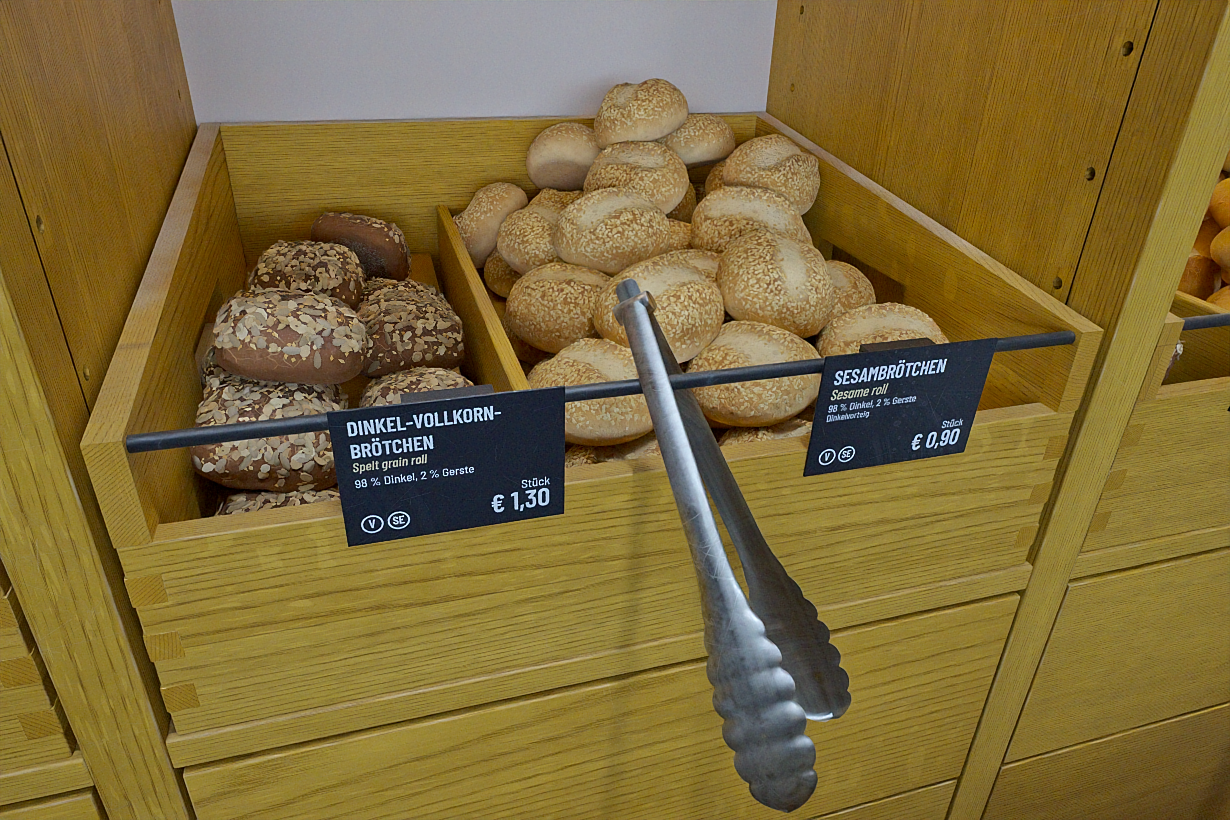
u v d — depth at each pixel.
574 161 0.707
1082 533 0.546
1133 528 0.567
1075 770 0.699
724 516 0.426
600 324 0.519
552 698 0.473
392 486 0.378
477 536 0.409
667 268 0.528
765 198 0.626
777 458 0.443
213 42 0.668
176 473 0.414
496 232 0.698
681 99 0.683
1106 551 0.567
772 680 0.338
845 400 0.433
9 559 0.340
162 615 0.378
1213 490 0.574
